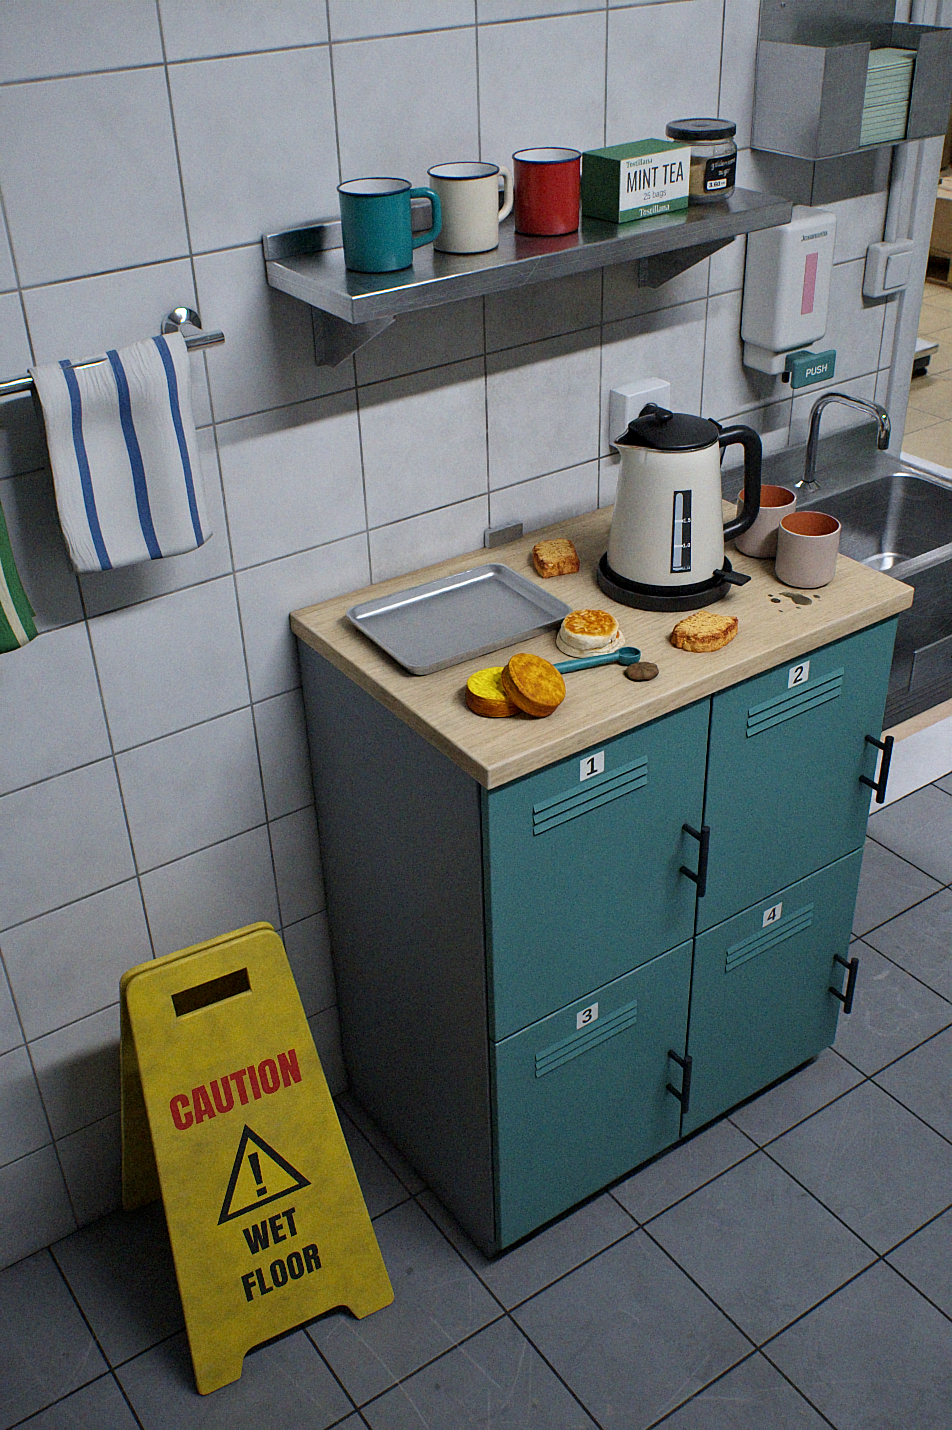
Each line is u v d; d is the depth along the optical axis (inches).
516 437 77.78
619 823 69.04
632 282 77.74
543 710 63.99
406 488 74.97
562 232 66.35
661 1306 79.37
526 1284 80.85
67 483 60.00
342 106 63.60
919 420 190.67
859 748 78.59
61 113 56.84
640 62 71.77
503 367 75.18
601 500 83.59
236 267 64.04
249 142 61.85
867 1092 92.03
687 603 72.39
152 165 59.86
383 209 60.48
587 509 83.26
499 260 63.21
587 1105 78.44
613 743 66.14
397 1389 75.68
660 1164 87.70
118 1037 80.07
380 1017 83.38
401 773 69.37
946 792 119.42
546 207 65.57
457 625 71.95
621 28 70.24
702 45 73.52
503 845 64.78
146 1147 81.44
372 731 70.60
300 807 80.45
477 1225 82.01
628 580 73.07
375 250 61.37
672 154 68.31
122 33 56.85
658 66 72.51
